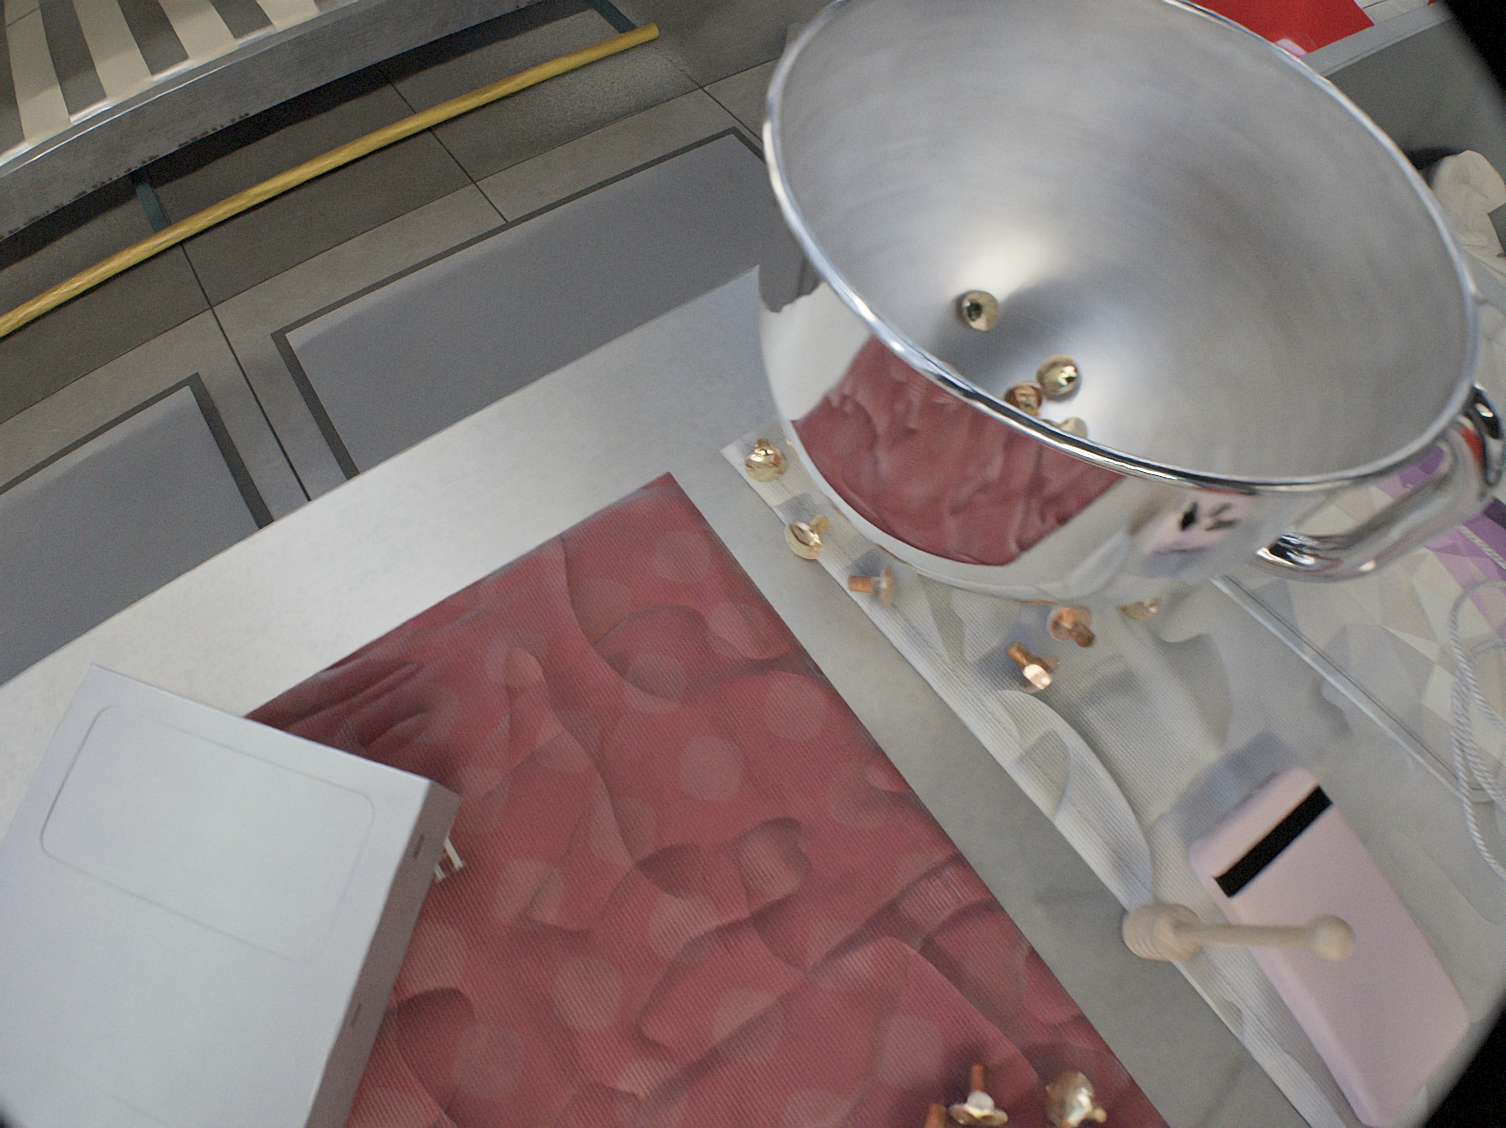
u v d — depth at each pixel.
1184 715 0.330
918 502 0.227
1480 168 0.998
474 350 1.453
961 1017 0.277
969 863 0.301
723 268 1.561
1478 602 0.355
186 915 0.244
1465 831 0.309
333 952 0.242
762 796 0.309
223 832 0.256
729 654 0.333
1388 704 0.331
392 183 1.653
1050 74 0.301
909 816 0.308
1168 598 0.353
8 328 1.272
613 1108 0.262
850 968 0.284
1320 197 0.265
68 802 0.256
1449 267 0.213
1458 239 0.888
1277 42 1.830
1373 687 0.334
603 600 0.342
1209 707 0.331
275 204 1.620
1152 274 0.341
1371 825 0.310
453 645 0.330
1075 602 0.247
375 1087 0.260
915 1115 0.263
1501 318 0.448
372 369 1.427
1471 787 0.315
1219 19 0.257
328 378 1.416
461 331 1.471
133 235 1.577
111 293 1.506
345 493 0.362
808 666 0.332
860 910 0.293
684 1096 0.264
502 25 1.915
